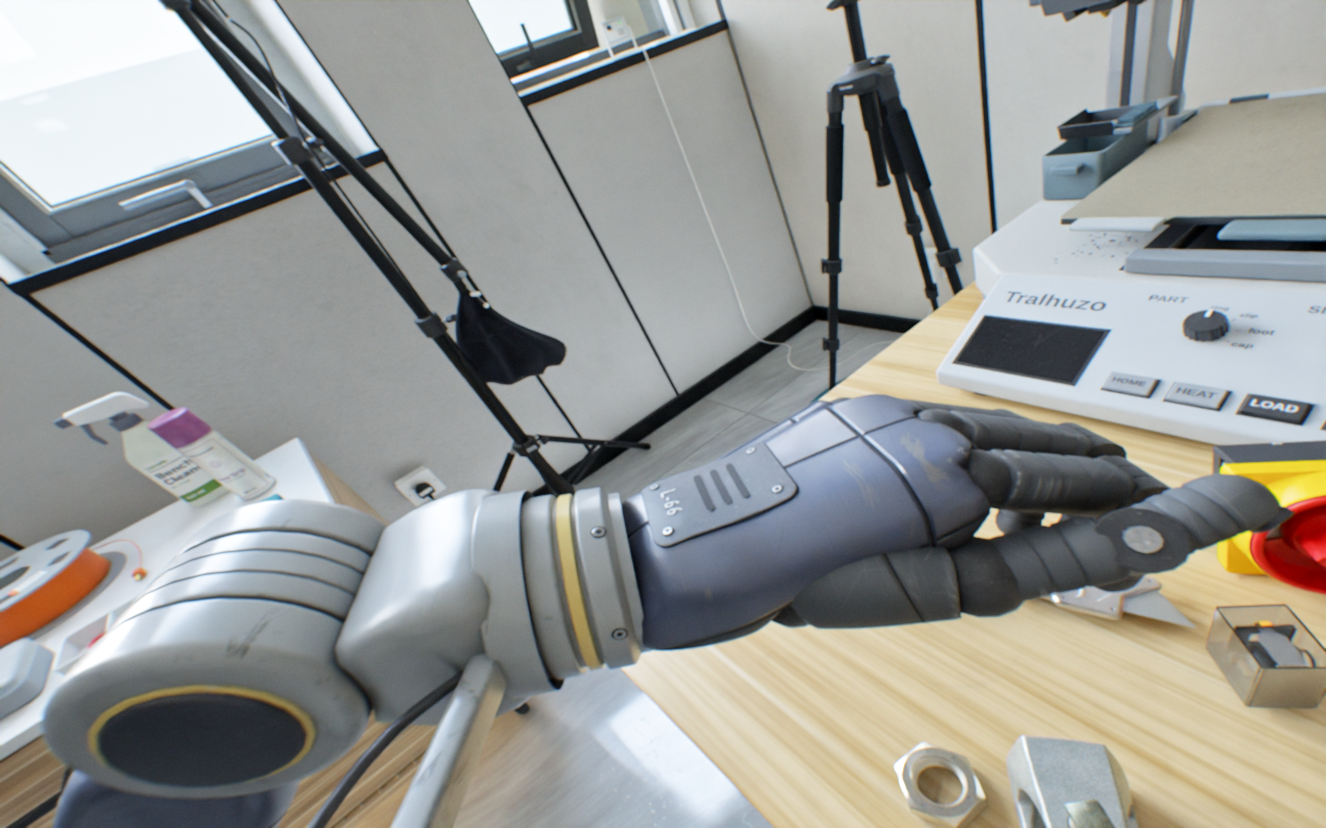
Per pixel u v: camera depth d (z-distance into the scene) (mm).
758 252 1878
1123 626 281
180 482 971
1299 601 268
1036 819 227
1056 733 253
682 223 1680
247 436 1226
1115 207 429
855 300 1934
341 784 124
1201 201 398
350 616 152
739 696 310
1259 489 132
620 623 151
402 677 147
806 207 1806
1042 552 140
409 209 1268
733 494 163
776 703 301
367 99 1164
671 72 1516
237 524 171
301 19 1073
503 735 1127
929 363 503
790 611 154
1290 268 343
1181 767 232
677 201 1647
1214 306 361
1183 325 356
